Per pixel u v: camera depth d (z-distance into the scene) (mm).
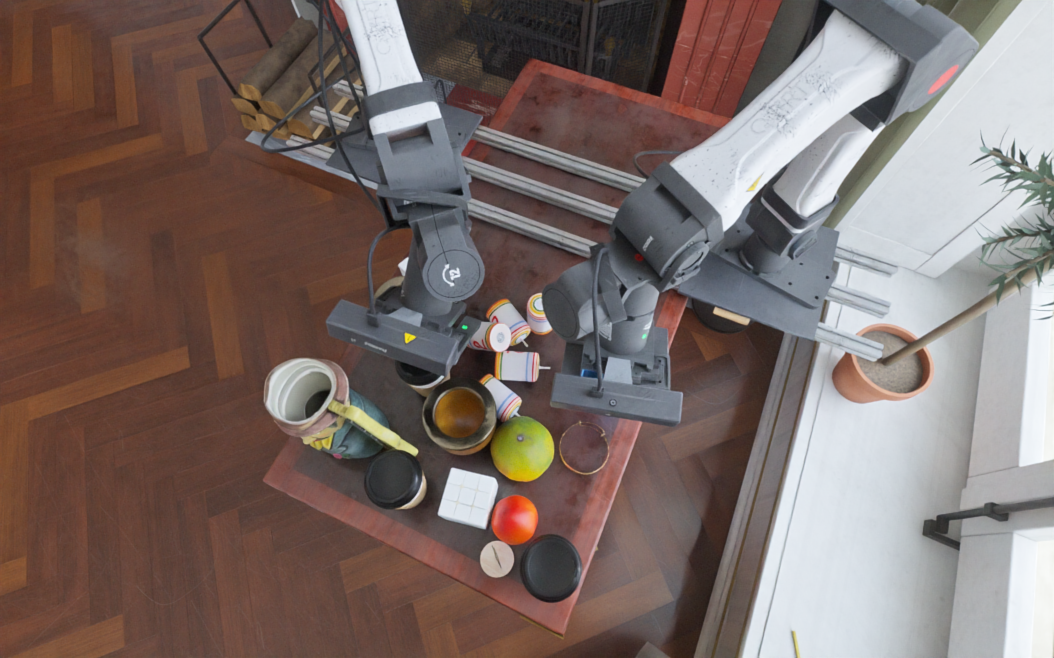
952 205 1156
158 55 2159
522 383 774
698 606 1323
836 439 1186
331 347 1623
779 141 429
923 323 1298
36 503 1447
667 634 1300
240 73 2110
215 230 1805
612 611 1322
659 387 574
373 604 1336
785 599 1058
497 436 692
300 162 1921
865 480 1149
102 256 1769
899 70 417
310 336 1639
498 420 752
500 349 751
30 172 1920
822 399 1223
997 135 998
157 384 1582
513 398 727
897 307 1316
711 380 1563
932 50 383
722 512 1413
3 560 1390
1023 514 935
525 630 1307
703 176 450
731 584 1278
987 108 968
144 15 2261
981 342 1275
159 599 1347
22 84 2102
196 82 2093
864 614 1045
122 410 1551
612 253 502
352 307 534
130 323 1666
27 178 1908
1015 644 873
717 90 1494
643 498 1430
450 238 487
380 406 763
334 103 1812
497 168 911
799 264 815
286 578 1363
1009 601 899
